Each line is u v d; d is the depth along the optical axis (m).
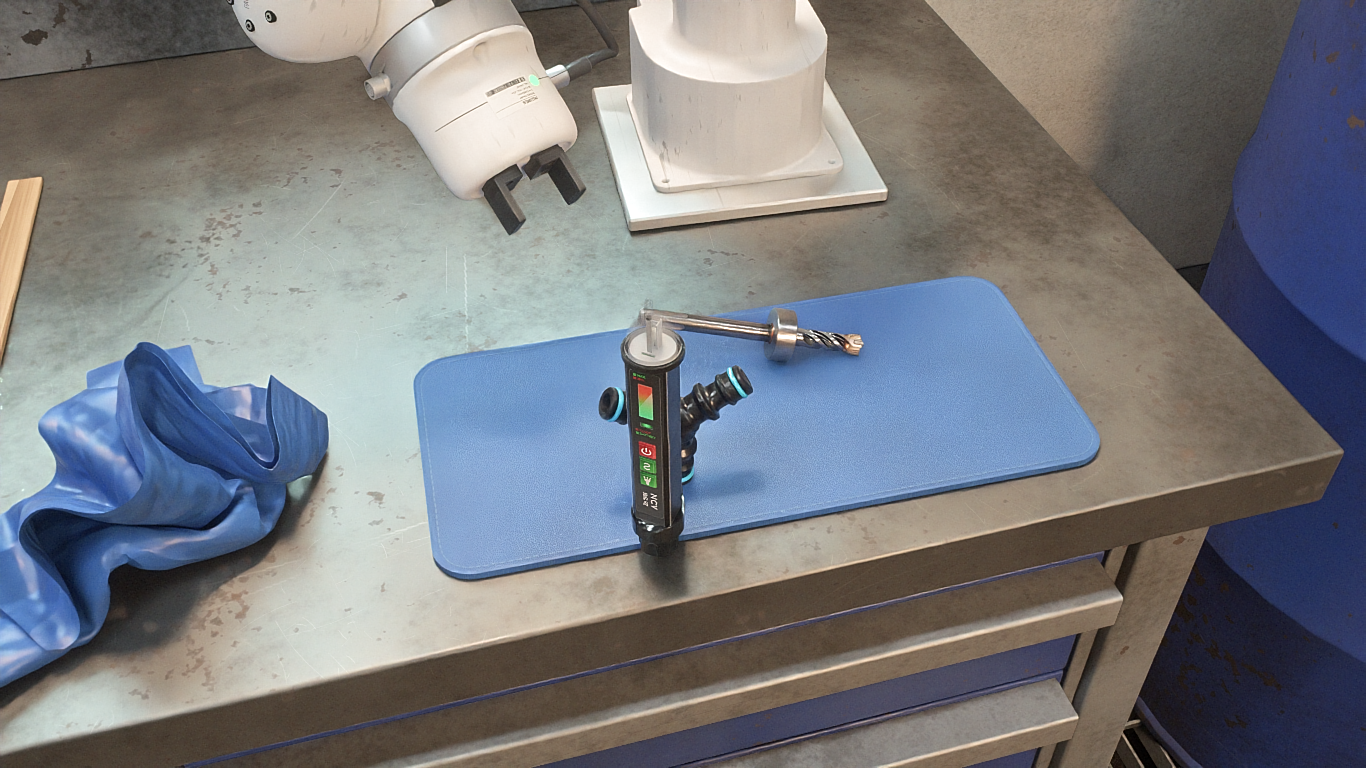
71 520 0.584
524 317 0.742
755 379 0.693
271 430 0.608
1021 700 0.813
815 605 0.618
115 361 0.716
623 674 0.684
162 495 0.548
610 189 0.841
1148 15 1.240
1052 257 0.781
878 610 0.714
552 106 0.600
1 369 0.712
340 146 0.885
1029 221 0.810
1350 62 0.918
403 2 0.569
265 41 0.559
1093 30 1.234
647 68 0.808
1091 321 0.734
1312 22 0.980
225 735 0.562
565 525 0.615
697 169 0.823
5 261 0.780
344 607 0.585
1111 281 0.762
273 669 0.560
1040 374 0.694
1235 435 0.664
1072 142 1.323
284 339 0.729
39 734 0.537
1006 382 0.689
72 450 0.619
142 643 0.571
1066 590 0.723
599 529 0.613
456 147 0.581
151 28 0.964
